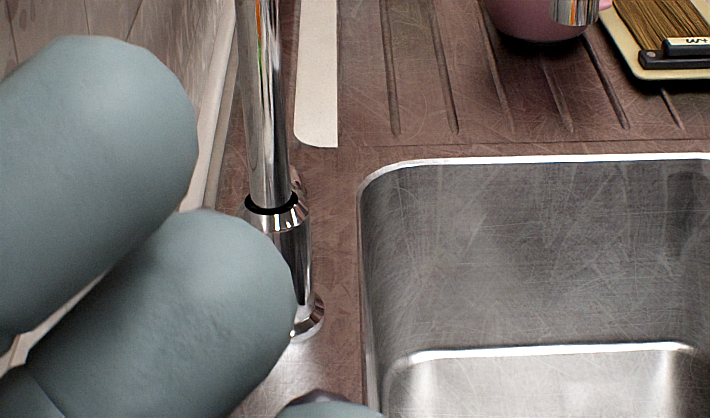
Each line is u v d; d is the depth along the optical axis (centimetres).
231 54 98.2
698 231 84.5
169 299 7.4
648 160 81.6
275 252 7.9
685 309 87.9
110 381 7.3
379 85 93.2
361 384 61.5
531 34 97.0
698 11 101.3
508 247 85.2
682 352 88.7
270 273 7.7
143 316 7.4
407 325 87.9
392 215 82.8
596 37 100.5
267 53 56.2
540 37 97.1
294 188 66.8
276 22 55.7
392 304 86.1
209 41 93.6
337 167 81.0
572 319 88.5
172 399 7.4
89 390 7.3
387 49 98.4
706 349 88.1
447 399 85.2
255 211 64.7
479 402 84.8
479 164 81.7
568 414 83.3
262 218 61.0
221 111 89.2
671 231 84.6
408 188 82.4
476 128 86.6
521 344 89.6
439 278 86.4
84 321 7.5
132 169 6.4
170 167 6.6
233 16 102.7
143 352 7.3
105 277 7.7
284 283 7.8
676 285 87.0
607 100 90.1
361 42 100.5
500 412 83.8
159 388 7.4
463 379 87.1
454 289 87.0
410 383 86.9
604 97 90.6
